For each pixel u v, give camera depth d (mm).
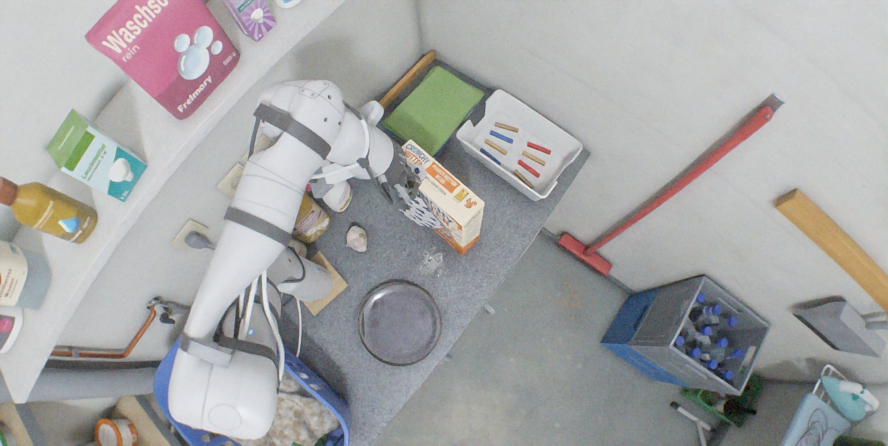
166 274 820
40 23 320
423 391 1691
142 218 674
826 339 800
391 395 893
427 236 1036
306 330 956
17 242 405
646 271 1475
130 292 731
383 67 1140
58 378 531
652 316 1356
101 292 647
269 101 394
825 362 955
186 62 404
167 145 446
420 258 1016
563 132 1025
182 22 367
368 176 554
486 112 1099
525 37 900
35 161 405
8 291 309
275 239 359
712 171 805
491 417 1634
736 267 1004
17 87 330
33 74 345
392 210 1065
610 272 1751
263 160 366
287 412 771
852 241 582
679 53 636
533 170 1074
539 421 1614
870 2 299
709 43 571
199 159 740
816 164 559
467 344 1763
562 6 744
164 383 727
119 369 749
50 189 335
